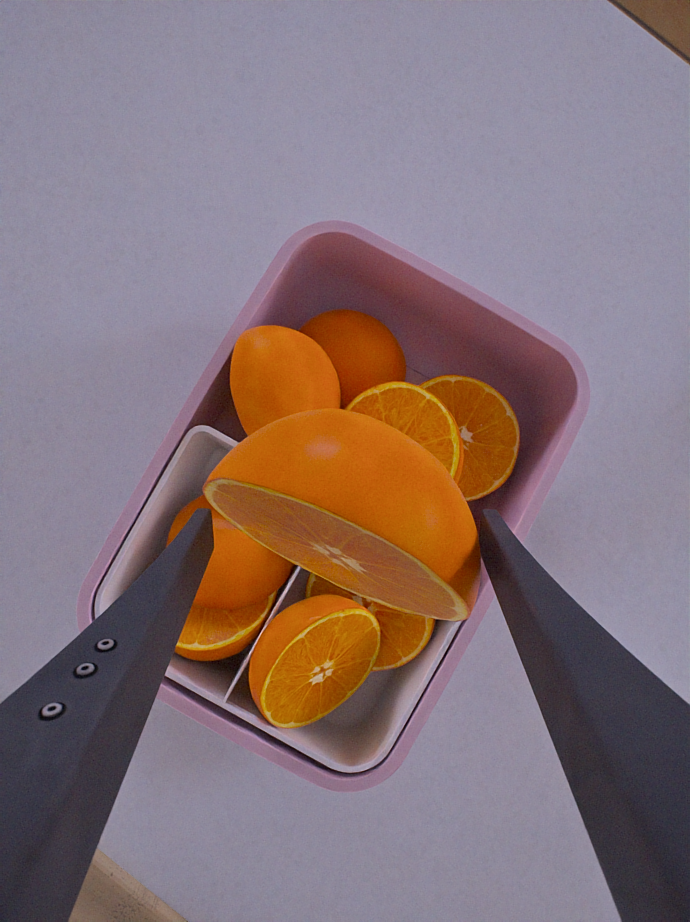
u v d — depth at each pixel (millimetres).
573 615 110
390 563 139
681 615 391
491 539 145
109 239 392
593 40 415
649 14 1358
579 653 100
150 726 372
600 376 399
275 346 300
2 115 394
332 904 369
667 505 395
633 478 395
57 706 87
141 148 397
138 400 385
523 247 403
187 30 403
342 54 407
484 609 315
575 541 391
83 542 378
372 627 320
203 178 397
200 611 326
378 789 375
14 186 391
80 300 388
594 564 390
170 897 365
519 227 404
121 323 388
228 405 367
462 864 374
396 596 166
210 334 390
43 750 80
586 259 404
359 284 377
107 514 379
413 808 375
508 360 369
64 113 396
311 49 406
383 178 402
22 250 389
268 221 397
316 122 403
